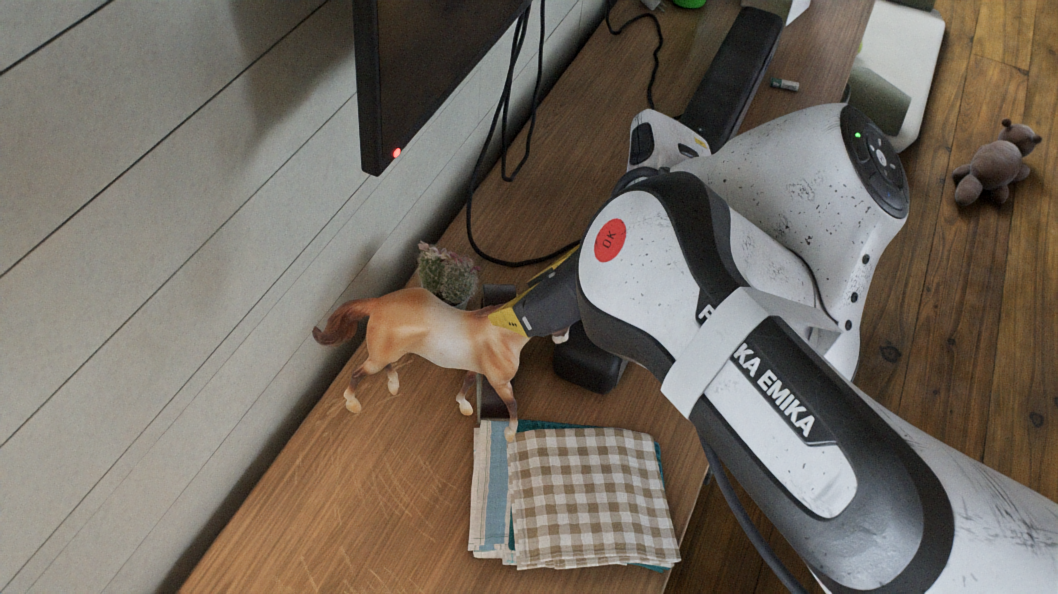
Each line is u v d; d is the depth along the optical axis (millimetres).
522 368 1182
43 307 674
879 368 2015
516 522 1007
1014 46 2954
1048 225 2379
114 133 681
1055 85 2820
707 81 1523
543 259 1306
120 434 813
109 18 639
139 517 885
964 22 3030
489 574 993
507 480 1048
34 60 592
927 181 2461
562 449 1065
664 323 451
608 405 1154
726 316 419
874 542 350
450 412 1129
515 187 1413
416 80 837
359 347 1187
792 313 445
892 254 2261
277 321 1008
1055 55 2936
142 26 670
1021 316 2153
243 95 813
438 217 1358
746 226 493
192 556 1010
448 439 1103
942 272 2232
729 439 406
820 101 1626
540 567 1003
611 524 1005
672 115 1566
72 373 727
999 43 2959
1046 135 2642
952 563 343
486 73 1343
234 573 973
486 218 1363
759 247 490
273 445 1104
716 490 1780
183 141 758
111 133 678
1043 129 2661
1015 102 2742
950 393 1984
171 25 698
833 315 513
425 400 1138
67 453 754
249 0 775
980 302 2174
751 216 550
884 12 2883
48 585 789
